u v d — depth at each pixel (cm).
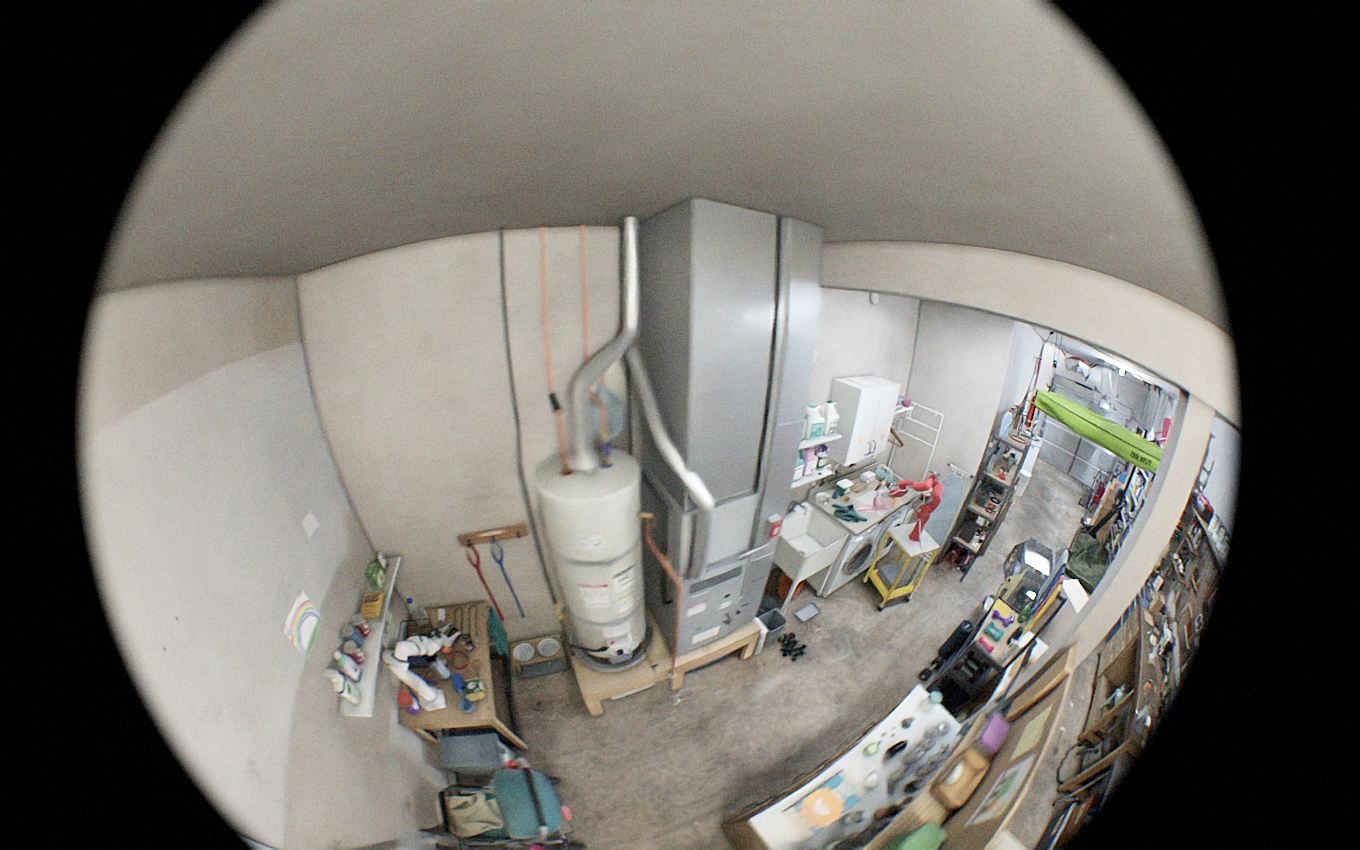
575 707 192.3
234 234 24.9
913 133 32.0
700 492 145.0
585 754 156.3
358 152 30.9
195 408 32.6
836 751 142.3
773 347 145.2
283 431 87.6
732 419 144.9
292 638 59.3
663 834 100.9
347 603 110.2
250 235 31.4
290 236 48.1
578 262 154.5
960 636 173.5
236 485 52.4
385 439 143.4
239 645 29.7
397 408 141.7
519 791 73.4
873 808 59.3
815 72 25.2
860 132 38.8
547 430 181.8
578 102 38.3
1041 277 56.6
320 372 114.3
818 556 243.1
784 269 125.4
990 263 75.9
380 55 11.6
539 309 156.1
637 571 170.5
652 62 28.1
